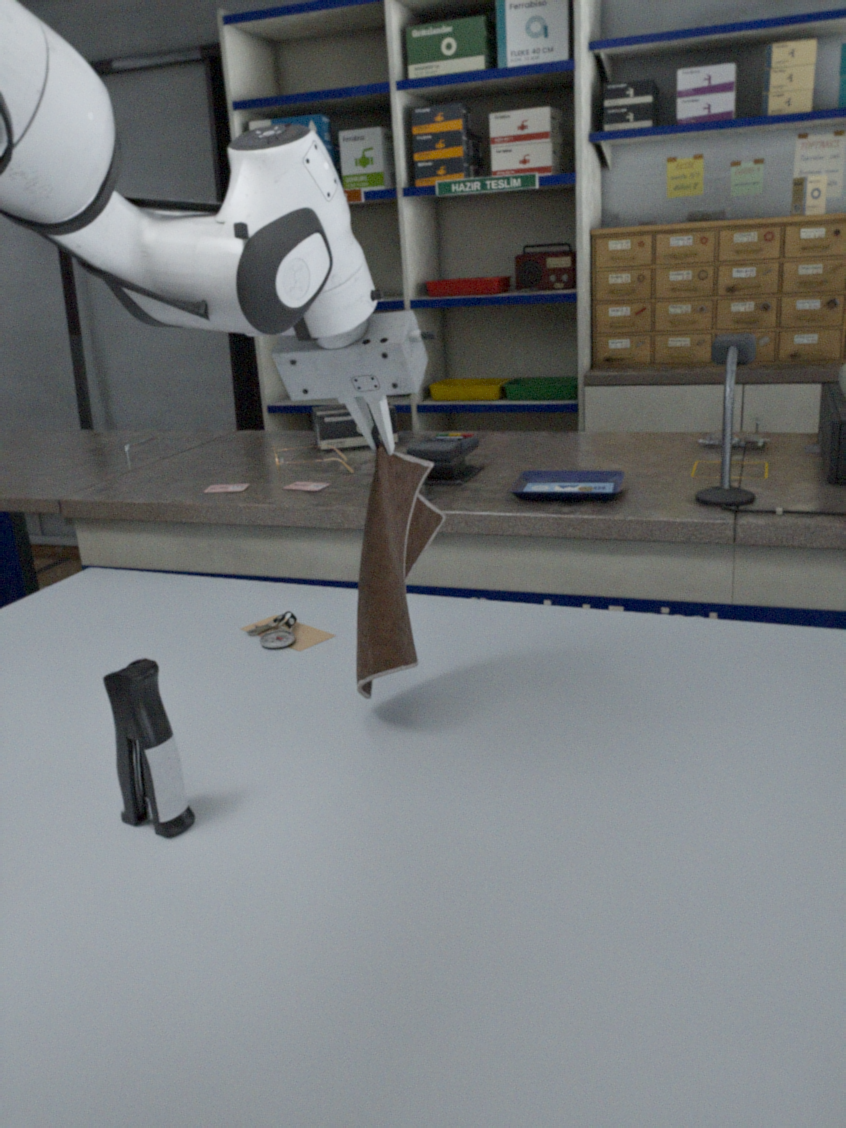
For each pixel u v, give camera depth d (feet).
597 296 10.399
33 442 7.746
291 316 2.558
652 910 2.488
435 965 2.344
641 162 10.593
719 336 5.207
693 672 3.825
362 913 2.545
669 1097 1.945
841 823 2.801
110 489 5.917
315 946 2.434
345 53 11.182
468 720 3.549
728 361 4.765
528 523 4.824
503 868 2.693
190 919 2.563
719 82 9.471
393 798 3.072
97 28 12.158
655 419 10.144
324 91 10.234
